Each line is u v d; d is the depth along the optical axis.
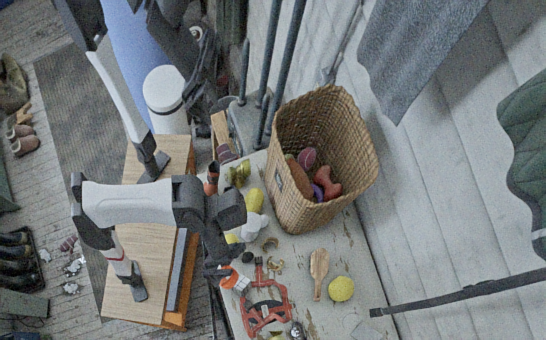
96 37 0.446
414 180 0.469
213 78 0.418
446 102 0.383
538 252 0.260
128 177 0.792
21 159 1.534
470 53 0.338
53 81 1.502
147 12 0.330
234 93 1.304
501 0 0.295
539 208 0.256
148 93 0.949
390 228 0.555
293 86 0.762
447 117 0.387
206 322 1.338
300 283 0.656
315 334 0.648
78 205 0.317
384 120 0.493
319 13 0.579
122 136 1.428
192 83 0.391
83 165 1.462
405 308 0.469
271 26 0.601
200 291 1.346
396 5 0.334
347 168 0.555
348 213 0.640
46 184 1.504
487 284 0.321
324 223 0.633
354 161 0.529
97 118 1.453
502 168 0.339
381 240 0.589
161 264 0.771
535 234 0.260
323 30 0.582
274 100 0.691
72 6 0.385
